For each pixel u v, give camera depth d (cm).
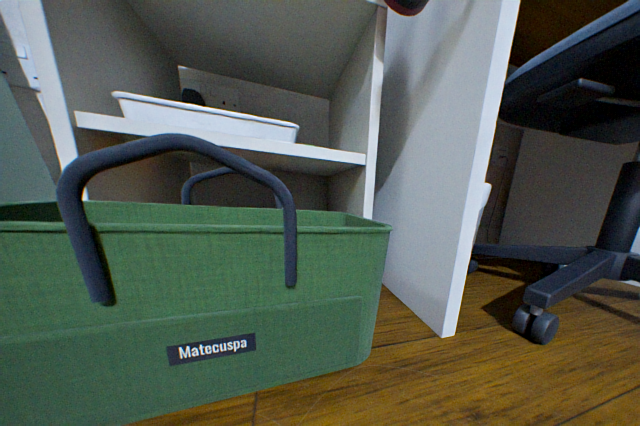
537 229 93.1
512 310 44.9
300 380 24.4
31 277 13.6
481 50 26.0
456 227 30.4
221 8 37.0
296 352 21.4
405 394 23.6
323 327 21.9
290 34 41.9
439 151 33.3
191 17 39.6
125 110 30.4
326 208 80.7
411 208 40.9
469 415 21.8
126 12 36.7
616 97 36.8
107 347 15.4
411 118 40.2
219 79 61.4
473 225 30.2
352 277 22.6
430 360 29.0
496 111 26.8
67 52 26.3
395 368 27.1
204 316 17.5
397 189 45.6
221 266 17.6
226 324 18.2
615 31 28.6
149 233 15.2
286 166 54.0
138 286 15.9
